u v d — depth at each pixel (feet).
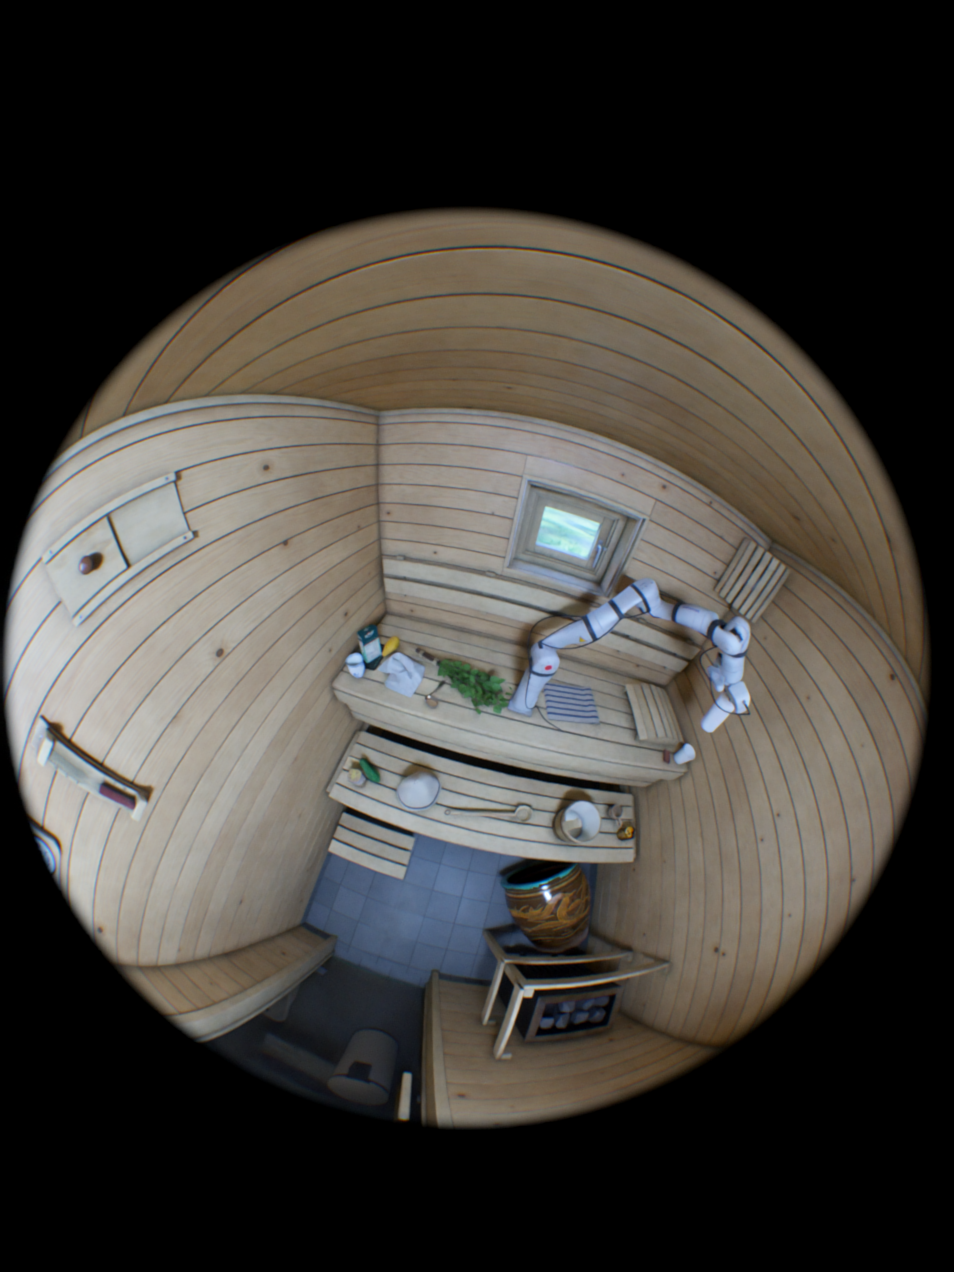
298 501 1.667
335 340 0.369
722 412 0.326
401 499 2.896
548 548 3.482
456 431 2.091
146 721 0.731
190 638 1.067
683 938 1.167
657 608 1.997
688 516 1.976
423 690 3.395
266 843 2.002
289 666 2.316
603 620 2.223
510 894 3.163
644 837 3.132
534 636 4.146
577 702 3.549
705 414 0.430
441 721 3.139
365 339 0.421
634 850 3.158
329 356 0.500
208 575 1.089
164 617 0.815
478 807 3.650
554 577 3.354
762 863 0.878
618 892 2.938
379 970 2.275
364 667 3.379
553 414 1.506
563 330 0.312
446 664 3.449
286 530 1.691
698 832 2.077
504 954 2.116
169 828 0.770
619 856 3.039
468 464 2.397
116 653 0.486
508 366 0.739
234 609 1.433
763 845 0.996
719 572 2.249
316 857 3.242
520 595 3.496
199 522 0.851
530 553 3.570
